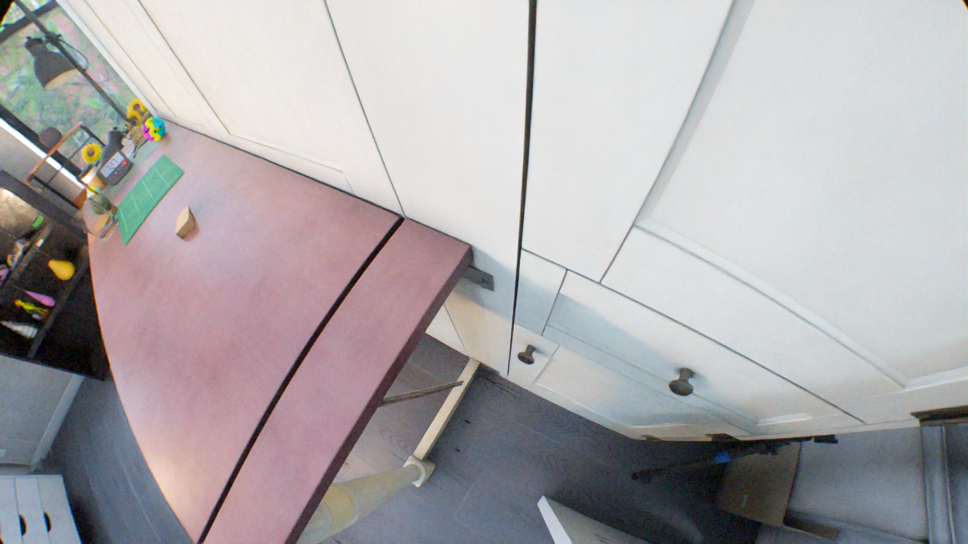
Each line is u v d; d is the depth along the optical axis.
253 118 0.326
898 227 0.064
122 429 0.818
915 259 0.063
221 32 0.184
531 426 0.900
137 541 0.570
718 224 0.141
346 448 0.232
